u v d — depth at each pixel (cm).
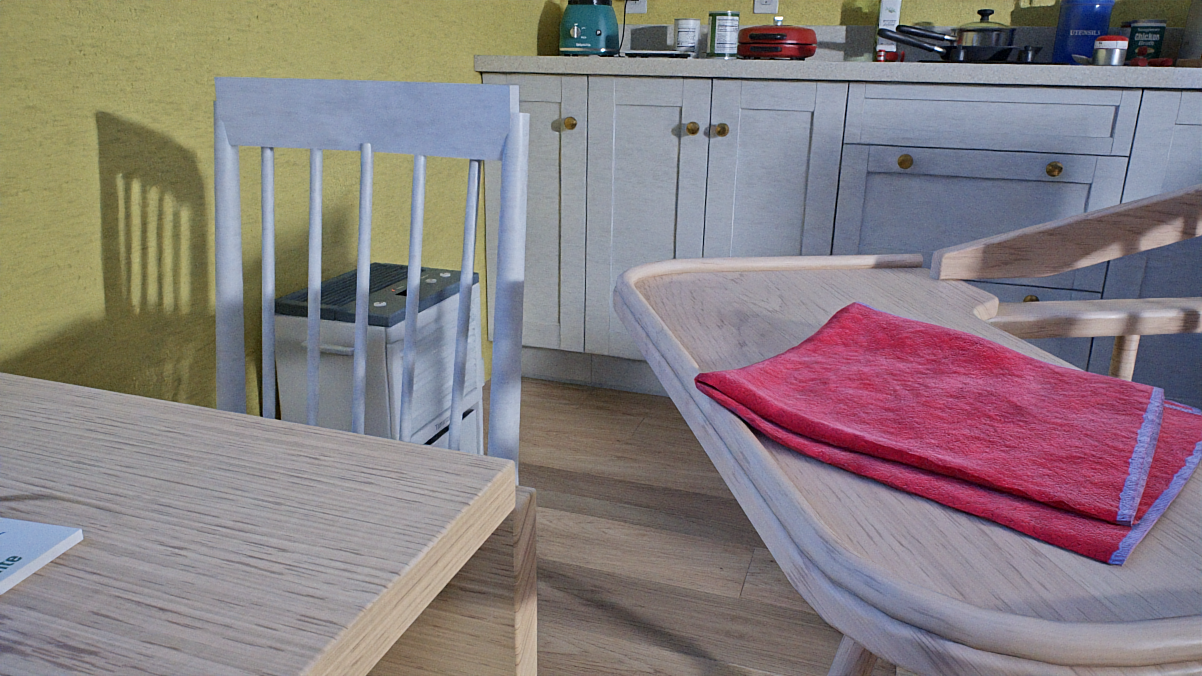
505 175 89.9
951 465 32.7
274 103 98.0
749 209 216.8
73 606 25.3
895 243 207.9
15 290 112.4
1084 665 23.4
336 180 174.7
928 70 190.8
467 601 38.1
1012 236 65.1
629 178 224.6
